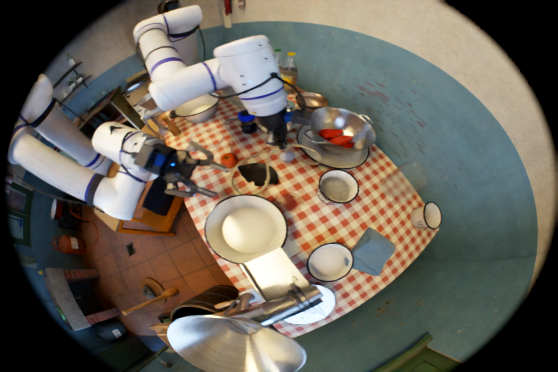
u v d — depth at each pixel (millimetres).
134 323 607
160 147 235
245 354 122
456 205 368
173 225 1158
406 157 519
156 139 238
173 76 197
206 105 659
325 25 298
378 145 625
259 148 558
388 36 191
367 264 389
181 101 255
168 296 770
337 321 538
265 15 388
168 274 977
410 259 408
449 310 175
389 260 411
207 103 650
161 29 144
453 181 353
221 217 434
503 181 146
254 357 115
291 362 93
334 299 354
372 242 397
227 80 231
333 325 515
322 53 465
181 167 262
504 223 147
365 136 499
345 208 481
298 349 103
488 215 223
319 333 484
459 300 178
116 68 616
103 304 584
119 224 542
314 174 524
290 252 424
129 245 1080
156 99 208
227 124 606
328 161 540
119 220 542
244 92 233
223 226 442
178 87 216
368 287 376
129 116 1150
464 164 284
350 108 619
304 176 519
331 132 518
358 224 461
